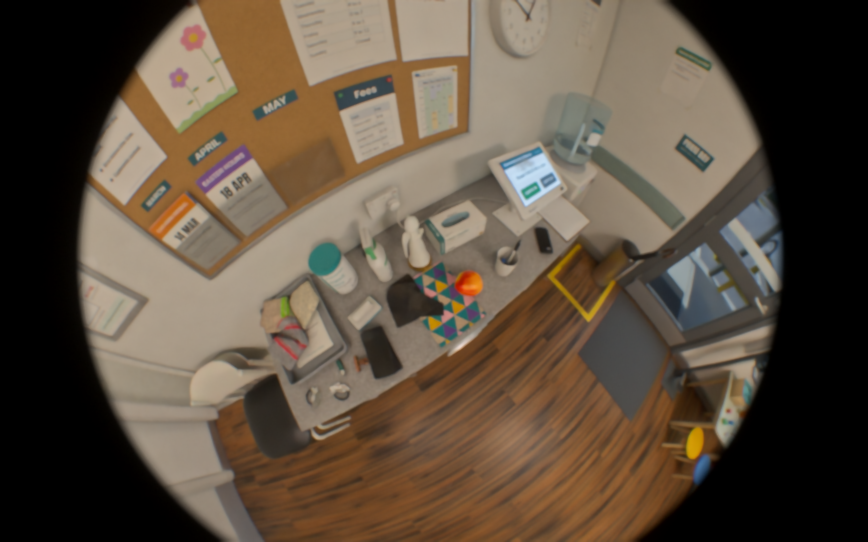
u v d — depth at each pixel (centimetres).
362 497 81.6
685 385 85.5
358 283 70.3
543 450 93.5
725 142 31.3
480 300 64.7
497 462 93.9
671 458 54.8
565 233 75.2
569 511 60.4
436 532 65.4
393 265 73.0
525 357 131.2
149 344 31.9
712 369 63.6
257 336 75.1
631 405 94.5
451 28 33.0
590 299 147.0
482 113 63.9
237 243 42.4
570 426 99.1
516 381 123.2
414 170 68.4
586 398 107.6
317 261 56.1
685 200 69.0
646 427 80.4
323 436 77.2
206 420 90.2
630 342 121.4
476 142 74.2
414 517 73.3
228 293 51.4
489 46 42.4
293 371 54.4
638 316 131.1
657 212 91.0
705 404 65.1
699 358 77.2
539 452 93.2
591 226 154.7
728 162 34.1
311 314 62.3
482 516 70.9
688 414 69.8
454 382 127.1
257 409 70.5
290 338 58.1
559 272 162.5
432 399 121.9
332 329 61.9
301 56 24.0
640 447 72.8
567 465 83.1
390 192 65.3
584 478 73.5
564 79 67.7
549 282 158.8
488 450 99.5
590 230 157.7
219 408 105.9
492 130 73.4
